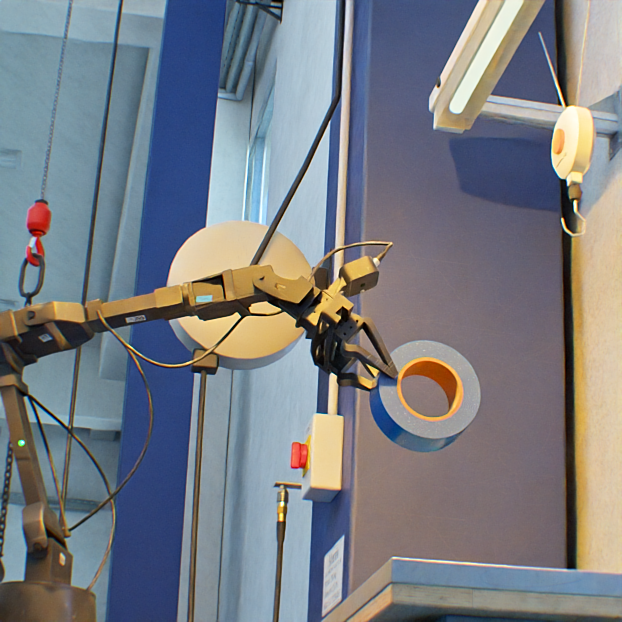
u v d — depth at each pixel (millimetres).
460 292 3153
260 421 8380
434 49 3376
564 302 3359
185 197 9032
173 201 9005
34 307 1905
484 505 2982
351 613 1437
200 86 9347
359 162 3267
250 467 8595
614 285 3051
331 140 3696
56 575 1791
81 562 22078
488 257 3199
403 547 2913
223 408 9958
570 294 3324
